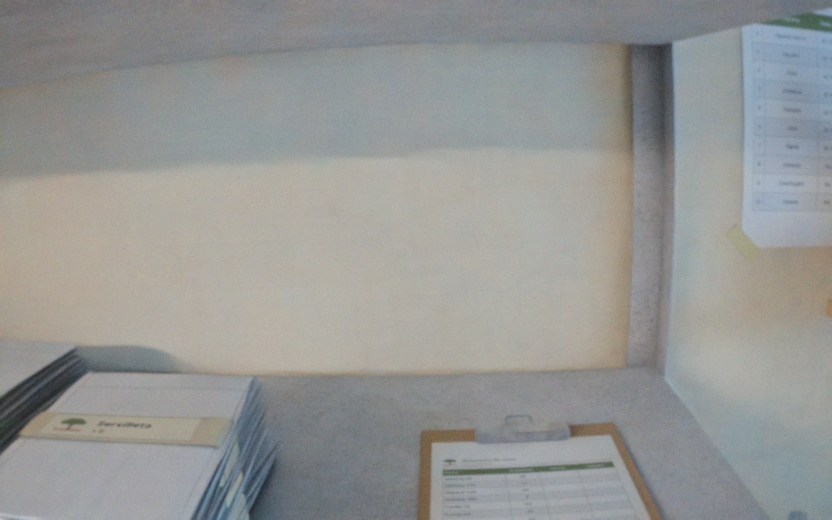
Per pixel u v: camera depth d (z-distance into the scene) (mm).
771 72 642
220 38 497
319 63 671
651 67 641
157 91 685
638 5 377
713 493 449
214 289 728
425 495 482
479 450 543
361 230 705
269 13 391
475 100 671
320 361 738
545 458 522
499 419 607
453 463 524
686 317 706
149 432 420
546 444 545
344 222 705
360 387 693
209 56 638
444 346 727
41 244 729
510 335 721
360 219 703
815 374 712
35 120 698
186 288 730
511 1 379
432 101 674
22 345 627
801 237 677
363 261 712
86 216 719
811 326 700
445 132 680
